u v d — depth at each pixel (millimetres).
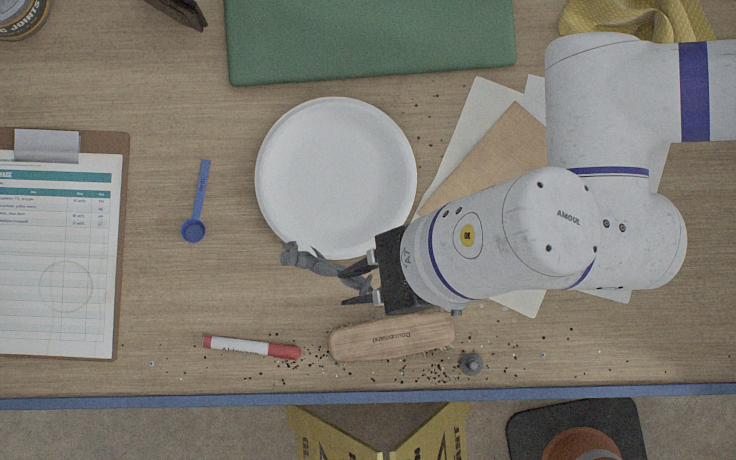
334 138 1695
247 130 1699
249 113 1701
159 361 1681
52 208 1690
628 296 1681
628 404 2446
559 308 1682
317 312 1684
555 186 1077
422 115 1699
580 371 1677
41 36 1709
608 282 1179
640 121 1170
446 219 1150
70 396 1679
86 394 1679
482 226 1098
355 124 1691
